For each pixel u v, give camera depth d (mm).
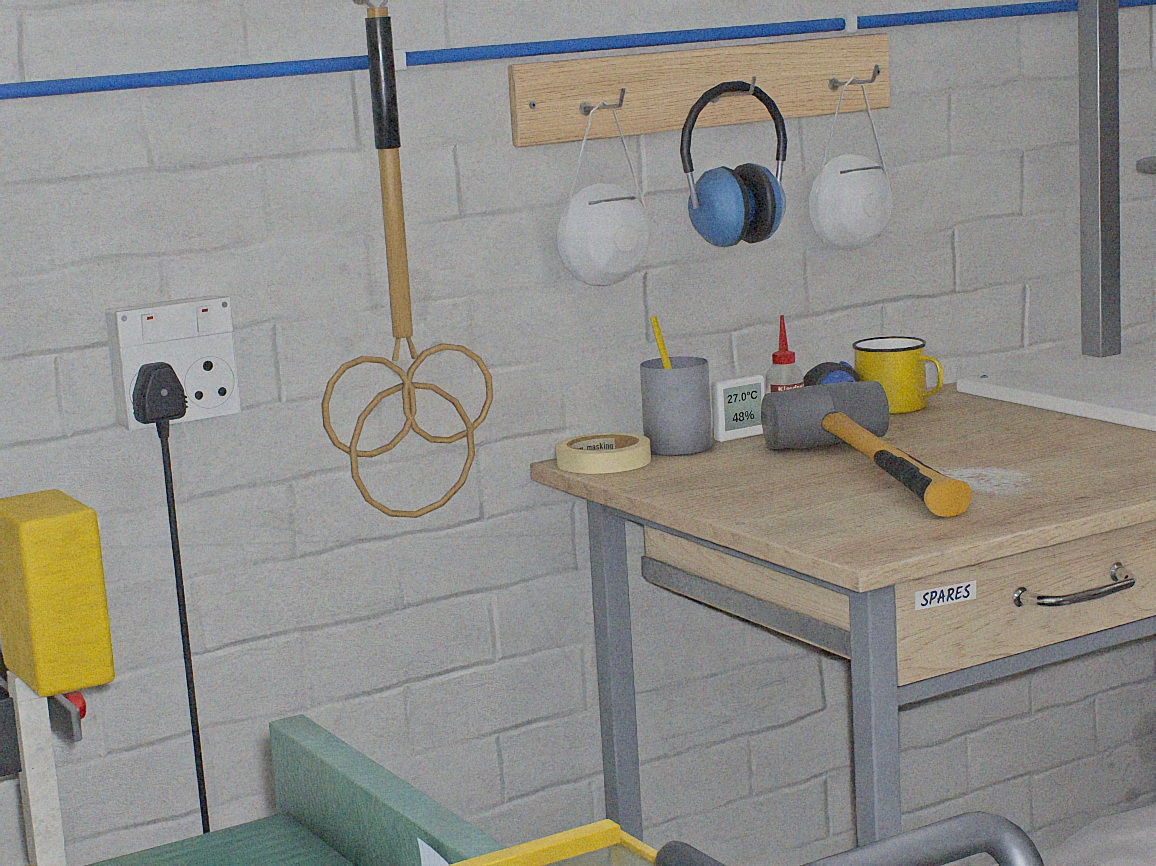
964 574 2030
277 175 2211
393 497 2338
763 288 2551
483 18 2306
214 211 2182
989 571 2046
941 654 2030
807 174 2559
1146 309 2883
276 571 2279
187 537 2221
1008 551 1990
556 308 2408
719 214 2398
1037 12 2680
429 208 2307
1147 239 2865
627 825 2460
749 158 2512
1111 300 2710
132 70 2116
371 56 2195
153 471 2191
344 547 2316
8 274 2083
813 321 2597
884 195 2521
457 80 2301
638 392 2482
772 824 2684
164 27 2126
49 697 1775
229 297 2161
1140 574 2152
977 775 2853
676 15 2431
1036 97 2726
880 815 2018
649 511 2197
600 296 2435
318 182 2236
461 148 2316
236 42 2167
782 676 2656
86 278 2124
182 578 2164
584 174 2400
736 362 2547
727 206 2395
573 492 2330
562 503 2451
